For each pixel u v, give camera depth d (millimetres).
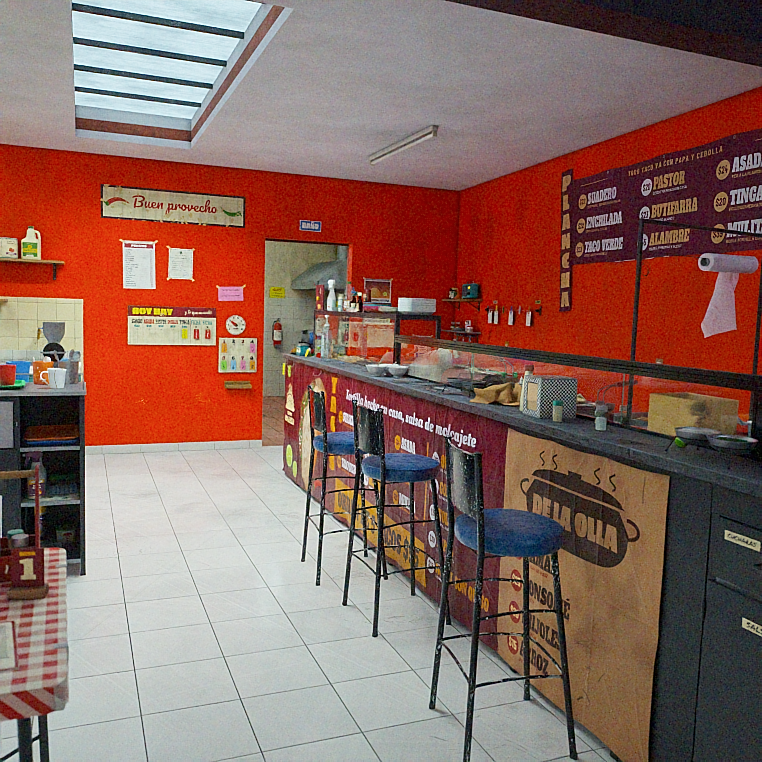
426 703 2704
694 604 2076
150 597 3588
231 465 6577
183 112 6050
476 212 7574
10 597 1678
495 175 7009
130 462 6562
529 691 2746
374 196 7612
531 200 6502
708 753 2013
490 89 4311
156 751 2362
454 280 8052
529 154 6035
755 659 1870
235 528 4735
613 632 2380
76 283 6640
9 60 4074
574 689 2564
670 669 2163
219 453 7098
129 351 6868
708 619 2011
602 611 2432
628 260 5182
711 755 2003
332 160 6552
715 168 4404
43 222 6491
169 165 6835
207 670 2894
